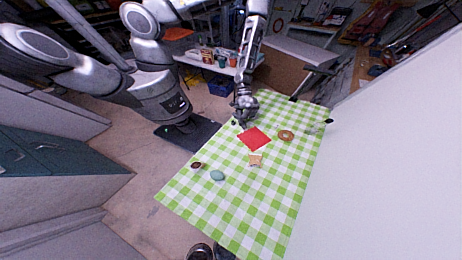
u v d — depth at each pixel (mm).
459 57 337
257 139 720
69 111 1188
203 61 1321
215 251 901
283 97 958
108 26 1827
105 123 1508
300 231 439
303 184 579
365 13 1583
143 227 1012
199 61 1364
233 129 762
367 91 628
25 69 313
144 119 1699
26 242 648
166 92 598
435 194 223
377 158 360
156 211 1079
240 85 607
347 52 2165
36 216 709
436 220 205
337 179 440
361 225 291
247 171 610
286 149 688
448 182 218
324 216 392
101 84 422
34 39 292
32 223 712
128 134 1547
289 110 874
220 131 751
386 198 282
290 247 433
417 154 283
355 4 1626
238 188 563
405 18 1597
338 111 772
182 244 957
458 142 238
